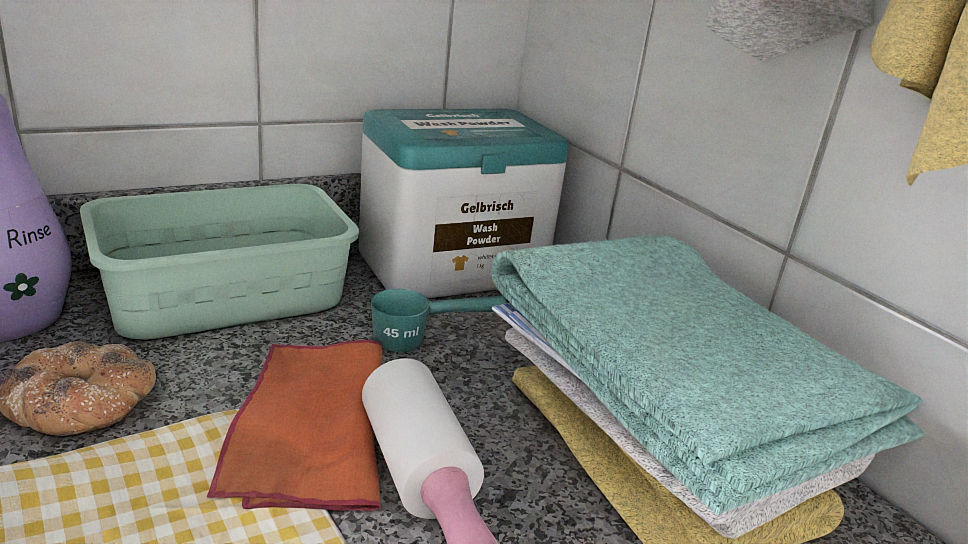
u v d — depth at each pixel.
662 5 0.634
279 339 0.605
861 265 0.508
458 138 0.653
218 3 0.649
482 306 0.617
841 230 0.517
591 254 0.543
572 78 0.755
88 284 0.651
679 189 0.646
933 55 0.369
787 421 0.395
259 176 0.736
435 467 0.427
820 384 0.430
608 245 0.556
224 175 0.718
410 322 0.593
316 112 0.736
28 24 0.587
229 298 0.596
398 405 0.466
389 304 0.631
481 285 0.712
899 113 0.471
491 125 0.705
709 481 0.368
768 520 0.414
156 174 0.686
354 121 0.761
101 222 0.631
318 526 0.427
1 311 0.542
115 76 0.634
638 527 0.429
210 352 0.578
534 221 0.706
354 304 0.671
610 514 0.466
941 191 0.455
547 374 0.498
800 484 0.413
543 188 0.693
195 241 0.684
